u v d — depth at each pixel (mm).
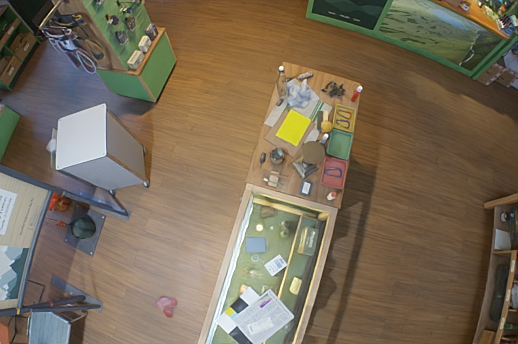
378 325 2140
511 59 2507
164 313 2191
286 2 3206
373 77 2861
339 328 2148
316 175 1591
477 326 1899
